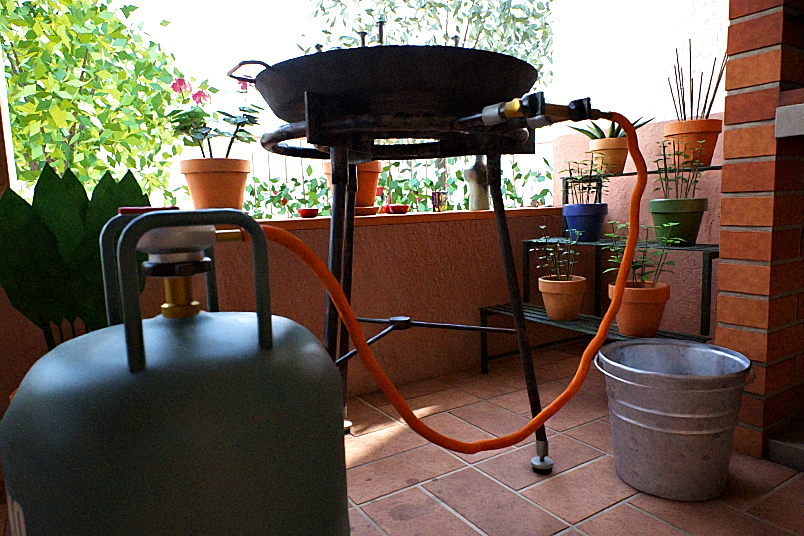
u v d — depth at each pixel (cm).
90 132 514.7
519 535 96.4
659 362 124.6
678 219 149.5
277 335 50.7
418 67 84.2
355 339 62.9
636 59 203.4
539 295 209.2
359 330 62.7
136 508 39.5
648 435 105.3
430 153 122.6
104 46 459.5
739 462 119.7
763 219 115.1
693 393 99.7
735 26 116.2
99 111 547.6
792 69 112.3
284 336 50.9
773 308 117.0
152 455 39.2
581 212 175.7
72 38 492.5
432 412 154.2
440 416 151.1
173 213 42.2
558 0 230.9
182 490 40.1
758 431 120.4
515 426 142.7
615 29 209.6
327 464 49.4
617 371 108.0
